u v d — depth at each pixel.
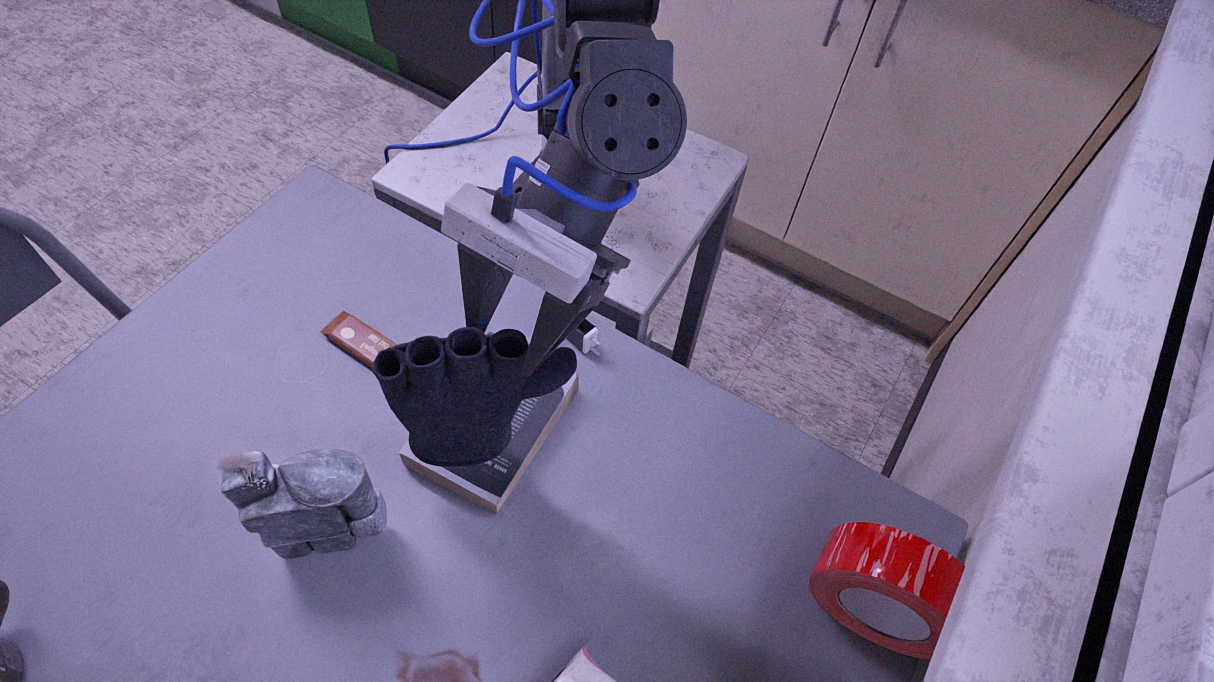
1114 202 0.684
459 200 0.453
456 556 0.746
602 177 0.494
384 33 2.012
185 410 0.814
